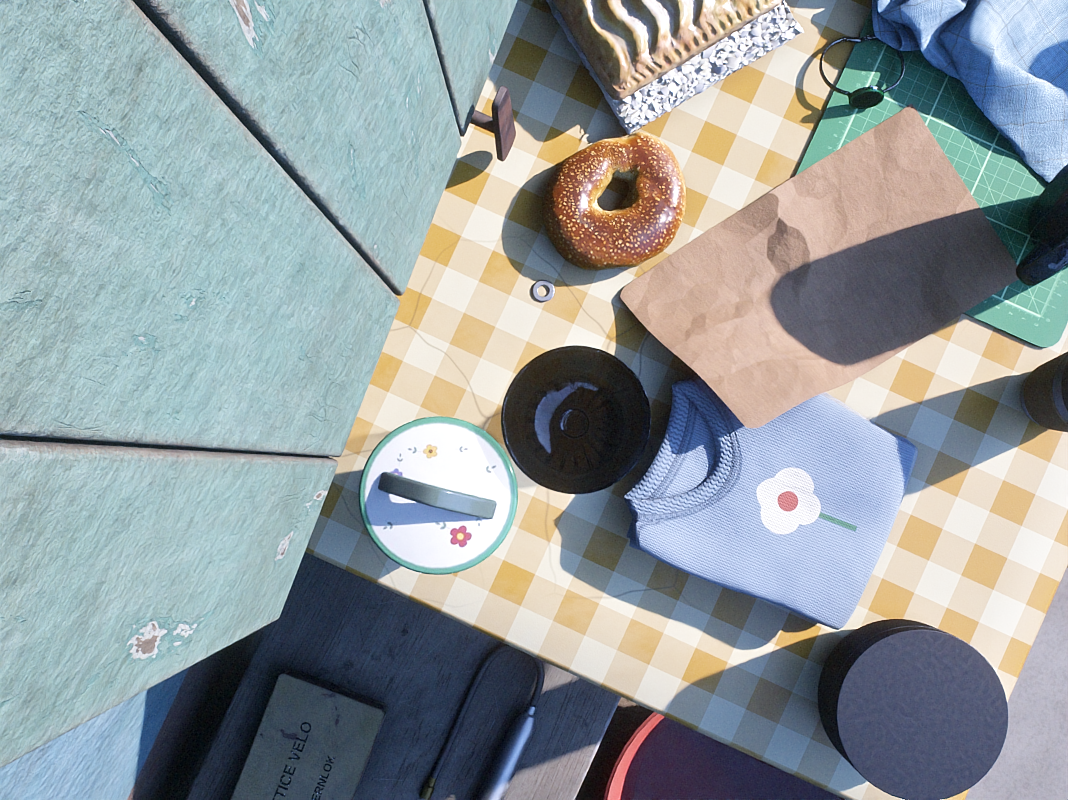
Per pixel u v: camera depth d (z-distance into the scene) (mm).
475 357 806
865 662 719
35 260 258
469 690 1137
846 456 762
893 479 761
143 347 338
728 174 811
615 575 799
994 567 798
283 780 1103
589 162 786
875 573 798
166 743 1147
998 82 782
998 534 799
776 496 765
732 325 789
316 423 607
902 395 803
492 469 714
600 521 800
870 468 761
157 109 290
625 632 797
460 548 711
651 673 796
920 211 805
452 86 629
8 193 238
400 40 490
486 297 808
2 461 278
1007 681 795
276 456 558
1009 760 1531
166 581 448
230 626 585
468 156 812
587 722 1142
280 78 367
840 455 763
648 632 797
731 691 795
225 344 411
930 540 799
